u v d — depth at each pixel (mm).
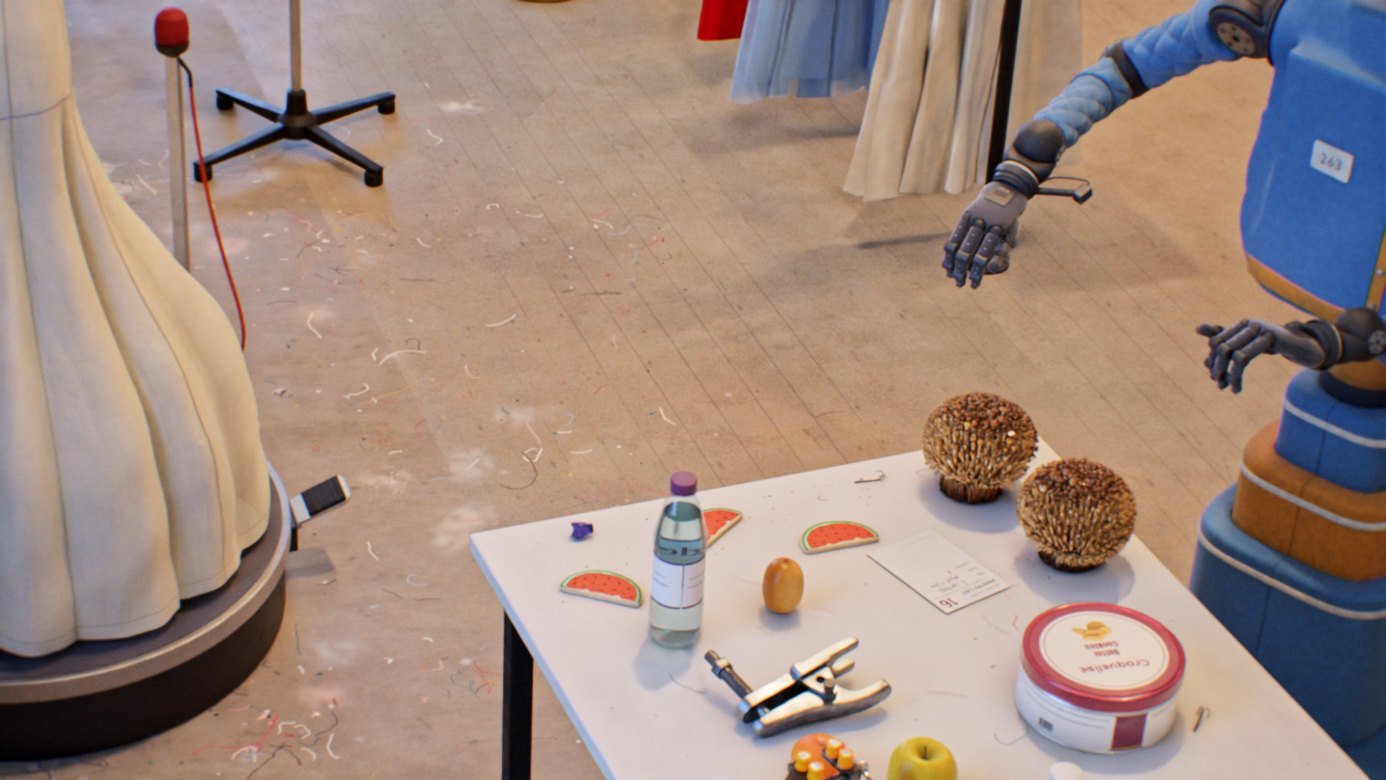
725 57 6363
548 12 6553
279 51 6264
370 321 5144
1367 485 3691
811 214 5649
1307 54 3461
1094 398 5032
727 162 5852
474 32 6420
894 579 3167
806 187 5763
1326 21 3462
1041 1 5321
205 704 4042
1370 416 3661
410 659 4198
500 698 4122
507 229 5514
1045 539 3170
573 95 6123
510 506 4600
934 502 3321
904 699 2960
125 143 5785
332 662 4179
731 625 3068
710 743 2873
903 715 2934
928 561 3204
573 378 4994
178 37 4218
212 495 3931
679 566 2955
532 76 6206
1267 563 3756
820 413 4930
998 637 3074
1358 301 3510
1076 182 5861
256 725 4027
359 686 4128
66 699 3870
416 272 5329
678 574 2961
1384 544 3697
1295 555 3760
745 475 4728
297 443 4742
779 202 5691
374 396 4898
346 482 4638
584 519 3246
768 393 4984
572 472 4707
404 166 5751
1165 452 4872
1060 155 3661
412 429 4804
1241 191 5871
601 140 5917
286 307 5176
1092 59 6482
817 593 3134
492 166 5773
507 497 4624
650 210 5625
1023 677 2929
